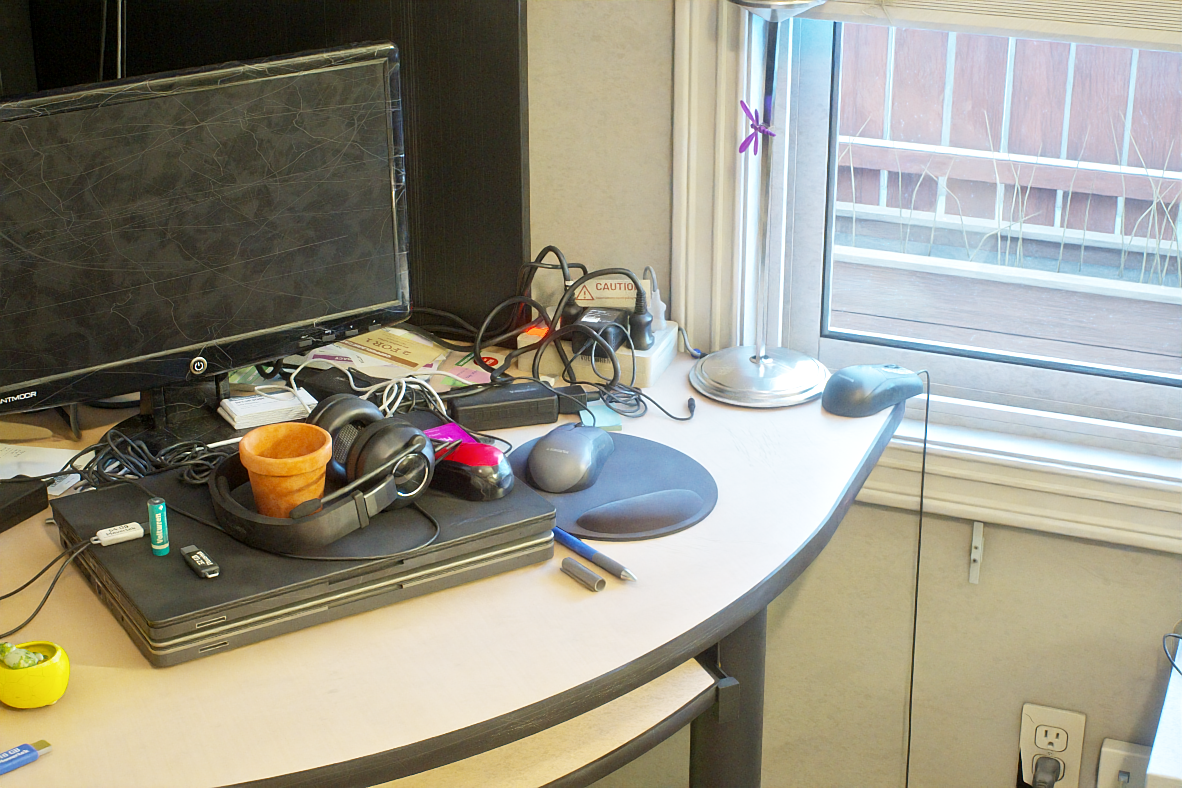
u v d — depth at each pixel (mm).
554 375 2238
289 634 1757
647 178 2272
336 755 1593
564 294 2212
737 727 2155
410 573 1799
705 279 2281
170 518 1842
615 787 2607
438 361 2271
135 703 1660
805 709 2461
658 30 2201
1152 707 2295
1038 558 2276
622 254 2318
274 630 1744
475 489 1866
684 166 2232
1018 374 2304
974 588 2319
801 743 2481
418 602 1807
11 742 1609
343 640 1748
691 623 1773
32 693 1628
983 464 2249
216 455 1912
